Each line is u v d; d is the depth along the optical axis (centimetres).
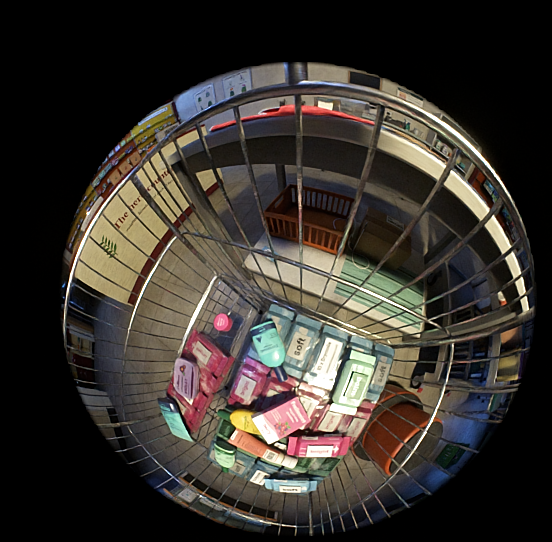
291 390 21.9
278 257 16.4
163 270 91.9
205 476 34.5
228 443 18.0
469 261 90.2
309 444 16.0
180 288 85.2
